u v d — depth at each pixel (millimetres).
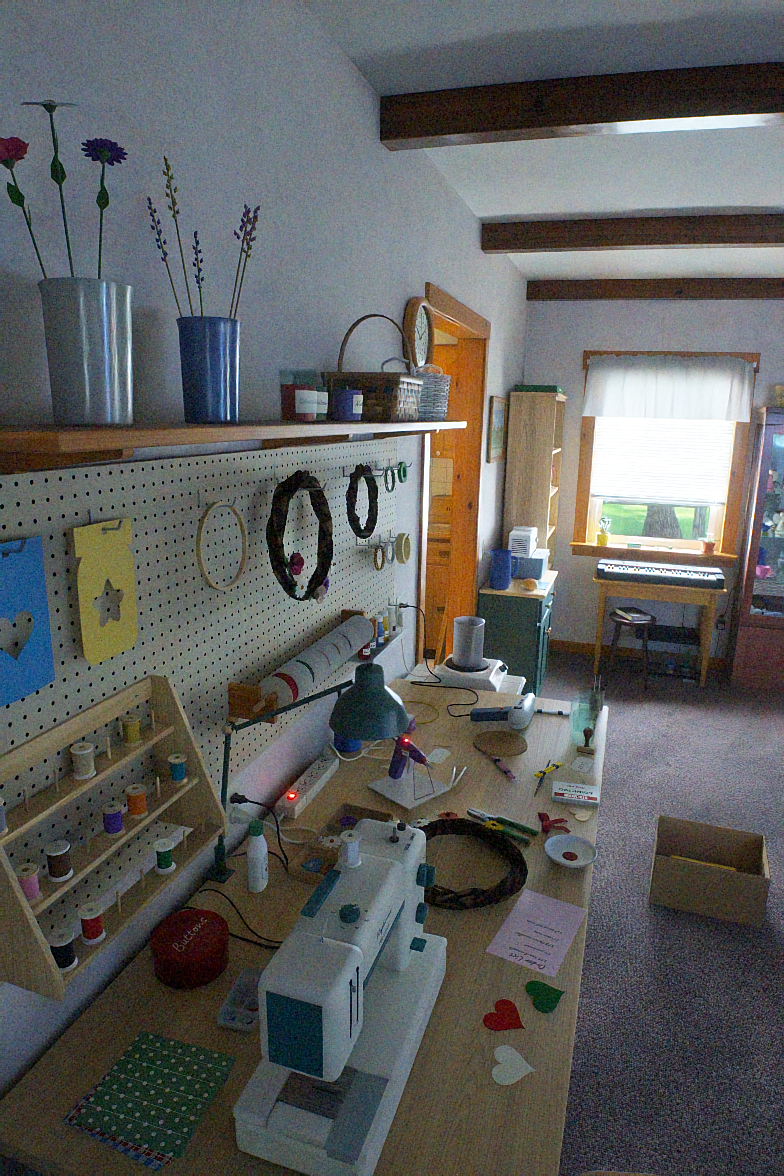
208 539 1320
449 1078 1001
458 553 3845
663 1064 1869
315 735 1961
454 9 1510
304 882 1430
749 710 4250
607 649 5153
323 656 1628
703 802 3212
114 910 984
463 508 3783
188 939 1181
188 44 1145
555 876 1467
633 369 4652
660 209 2970
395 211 2174
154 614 1185
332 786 1808
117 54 995
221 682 1412
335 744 2002
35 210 894
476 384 3622
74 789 974
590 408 4749
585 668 4920
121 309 804
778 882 2643
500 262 3801
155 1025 1076
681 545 4914
